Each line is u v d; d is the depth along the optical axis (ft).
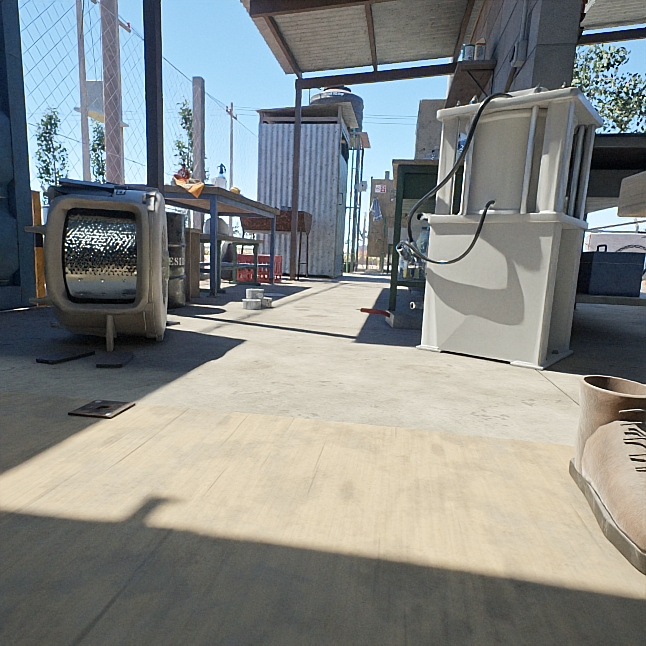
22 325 6.394
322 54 16.145
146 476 2.382
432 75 16.868
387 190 30.754
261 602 1.572
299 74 17.197
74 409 3.291
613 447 2.186
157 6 7.538
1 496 2.161
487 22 11.188
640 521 1.853
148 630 1.447
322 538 1.928
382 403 3.702
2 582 1.632
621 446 2.164
